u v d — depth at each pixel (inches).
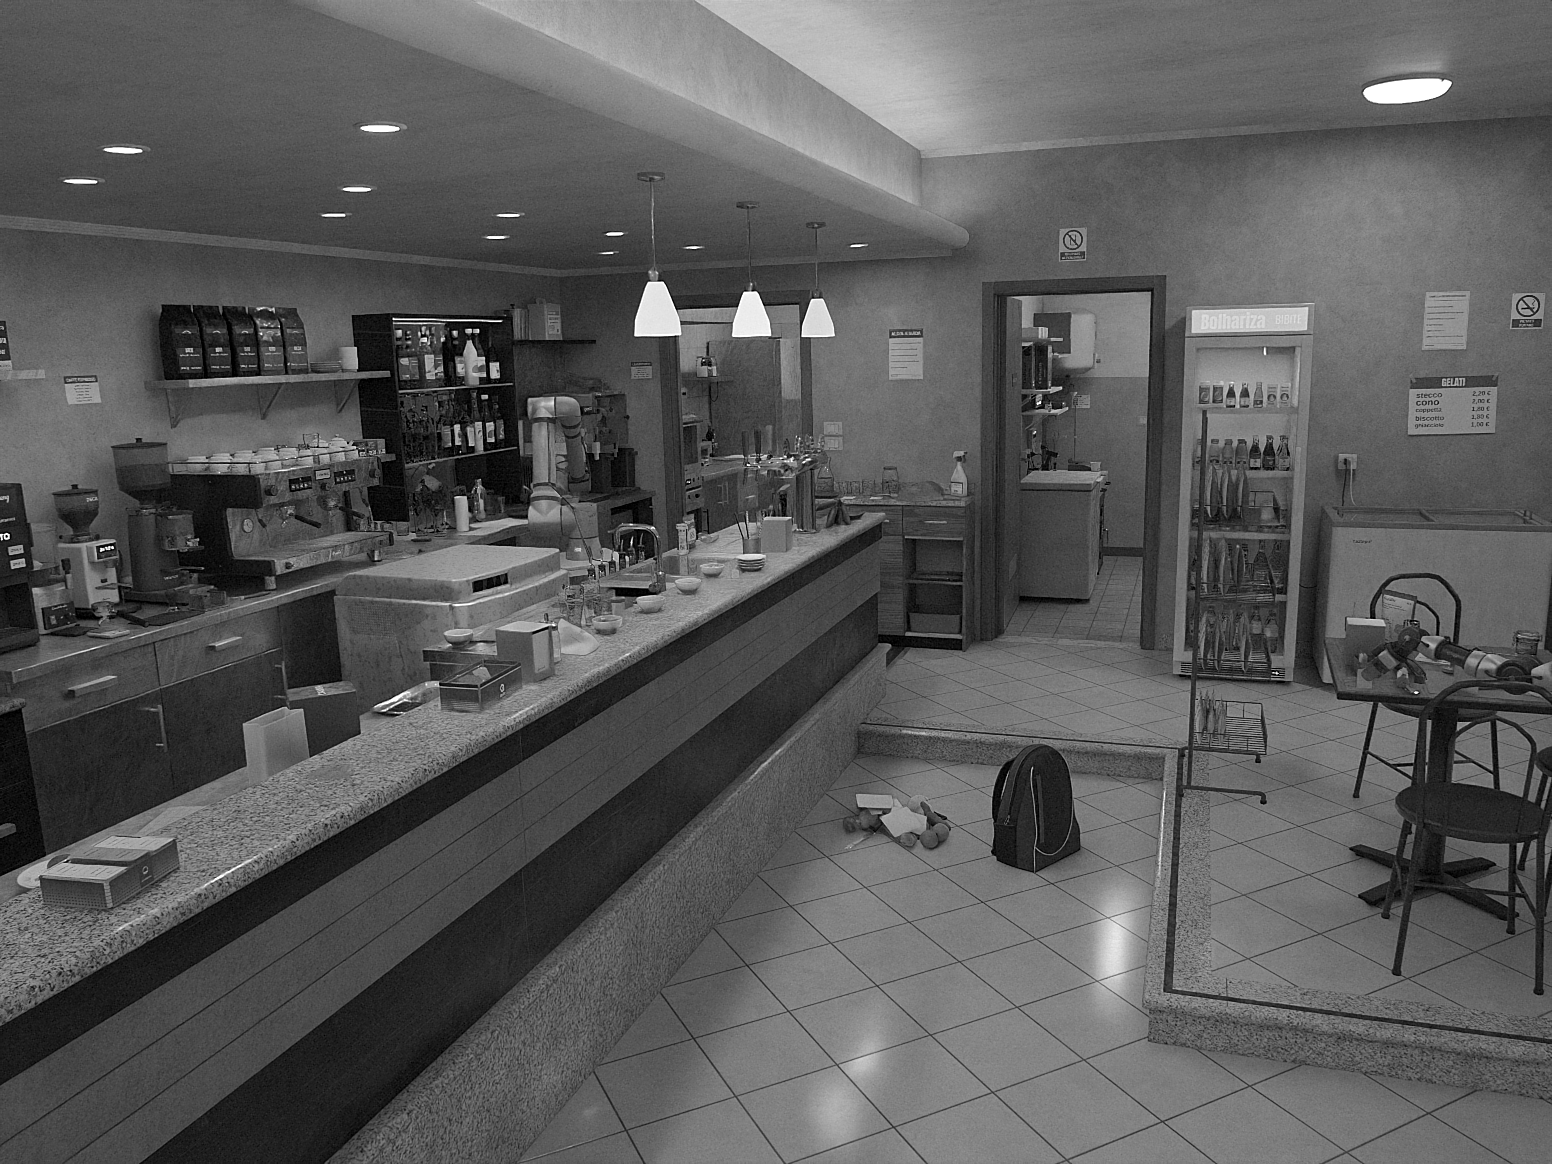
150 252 183.63
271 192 148.62
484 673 115.53
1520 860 153.22
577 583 268.25
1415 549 224.66
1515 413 236.72
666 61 139.98
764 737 176.51
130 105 96.30
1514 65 189.26
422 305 249.82
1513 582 219.99
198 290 193.07
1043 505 317.81
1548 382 233.65
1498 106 223.59
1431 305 238.06
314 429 220.59
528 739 111.28
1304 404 226.45
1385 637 154.92
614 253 253.38
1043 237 261.06
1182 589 240.93
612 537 286.12
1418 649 131.70
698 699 150.70
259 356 199.06
